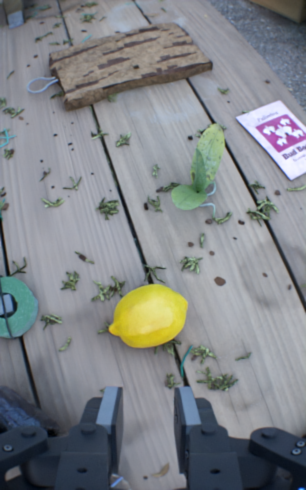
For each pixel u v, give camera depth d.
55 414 0.321
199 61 0.483
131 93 0.485
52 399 0.327
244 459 0.097
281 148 0.435
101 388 0.332
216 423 0.122
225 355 0.344
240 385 0.332
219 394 0.329
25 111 0.476
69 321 0.359
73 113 0.470
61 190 0.420
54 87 0.494
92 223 0.402
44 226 0.402
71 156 0.440
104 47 0.501
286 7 1.922
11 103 0.485
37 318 0.360
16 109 0.479
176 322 0.315
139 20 0.568
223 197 0.415
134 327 0.308
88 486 0.070
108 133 0.452
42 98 0.485
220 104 0.474
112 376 0.337
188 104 0.475
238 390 0.330
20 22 0.585
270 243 0.391
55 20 0.581
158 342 0.316
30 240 0.395
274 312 0.360
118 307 0.323
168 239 0.394
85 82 0.469
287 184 0.421
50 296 0.369
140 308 0.311
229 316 0.360
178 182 0.423
